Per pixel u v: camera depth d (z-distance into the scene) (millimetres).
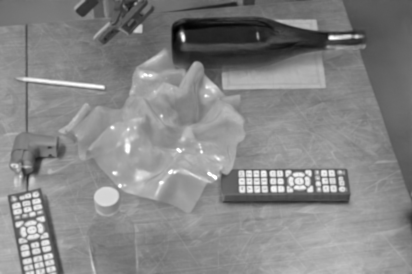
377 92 2731
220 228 1353
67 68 1573
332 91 1534
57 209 1378
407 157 2566
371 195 1391
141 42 1614
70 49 1604
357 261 1314
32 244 1309
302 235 1344
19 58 1590
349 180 1411
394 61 2816
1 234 1349
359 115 1498
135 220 1364
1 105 1518
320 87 1539
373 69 2794
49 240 1315
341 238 1340
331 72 1563
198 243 1336
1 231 1352
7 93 1535
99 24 1646
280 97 1526
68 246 1334
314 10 1667
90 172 1424
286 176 1389
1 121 1494
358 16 2951
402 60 2818
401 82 2757
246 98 1525
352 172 1421
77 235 1347
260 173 1393
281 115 1499
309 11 1665
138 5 1467
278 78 1553
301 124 1486
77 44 1612
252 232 1348
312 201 1385
